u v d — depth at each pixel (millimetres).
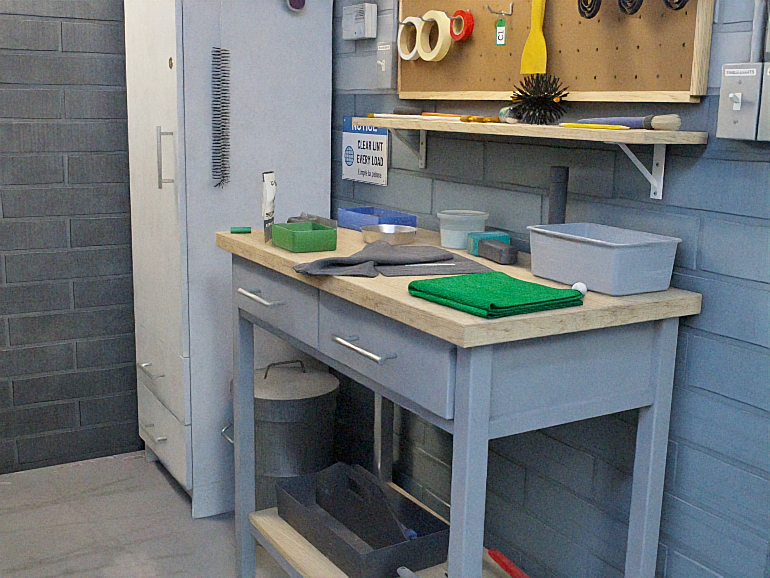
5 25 2640
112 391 3015
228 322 2546
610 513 1756
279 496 2173
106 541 2461
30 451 2910
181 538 2489
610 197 1681
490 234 1852
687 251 1534
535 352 1390
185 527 2554
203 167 2424
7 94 2678
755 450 1450
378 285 1517
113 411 3029
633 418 1682
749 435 1457
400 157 2310
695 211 1517
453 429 1367
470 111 2035
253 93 2458
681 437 1585
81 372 2948
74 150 2807
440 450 2264
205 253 2473
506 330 1299
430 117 1967
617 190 1668
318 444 2411
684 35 1468
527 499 1980
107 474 2903
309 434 2382
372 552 1863
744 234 1432
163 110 2463
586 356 1449
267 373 2435
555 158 1803
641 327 1504
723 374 1491
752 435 1452
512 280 1506
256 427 2367
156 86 2500
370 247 1736
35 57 2699
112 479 2865
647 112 1588
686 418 1569
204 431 2571
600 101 1685
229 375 2579
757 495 1453
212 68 2386
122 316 2985
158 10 2429
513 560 2038
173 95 2377
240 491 2192
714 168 1472
